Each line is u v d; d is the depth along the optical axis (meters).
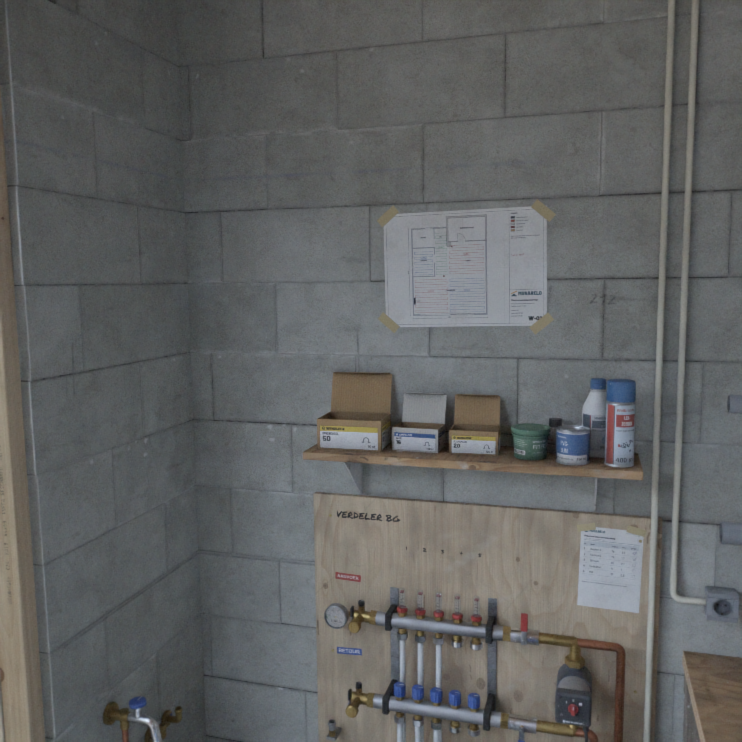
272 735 2.239
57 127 1.606
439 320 1.944
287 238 2.038
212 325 2.134
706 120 1.713
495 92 1.837
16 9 1.485
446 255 1.918
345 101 1.947
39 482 1.580
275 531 2.154
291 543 2.144
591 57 1.766
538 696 1.969
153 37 1.946
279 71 1.988
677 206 1.751
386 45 1.901
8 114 1.488
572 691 1.774
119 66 1.810
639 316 1.804
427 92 1.884
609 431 1.709
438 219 1.913
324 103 1.964
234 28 2.010
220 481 2.186
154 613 2.012
